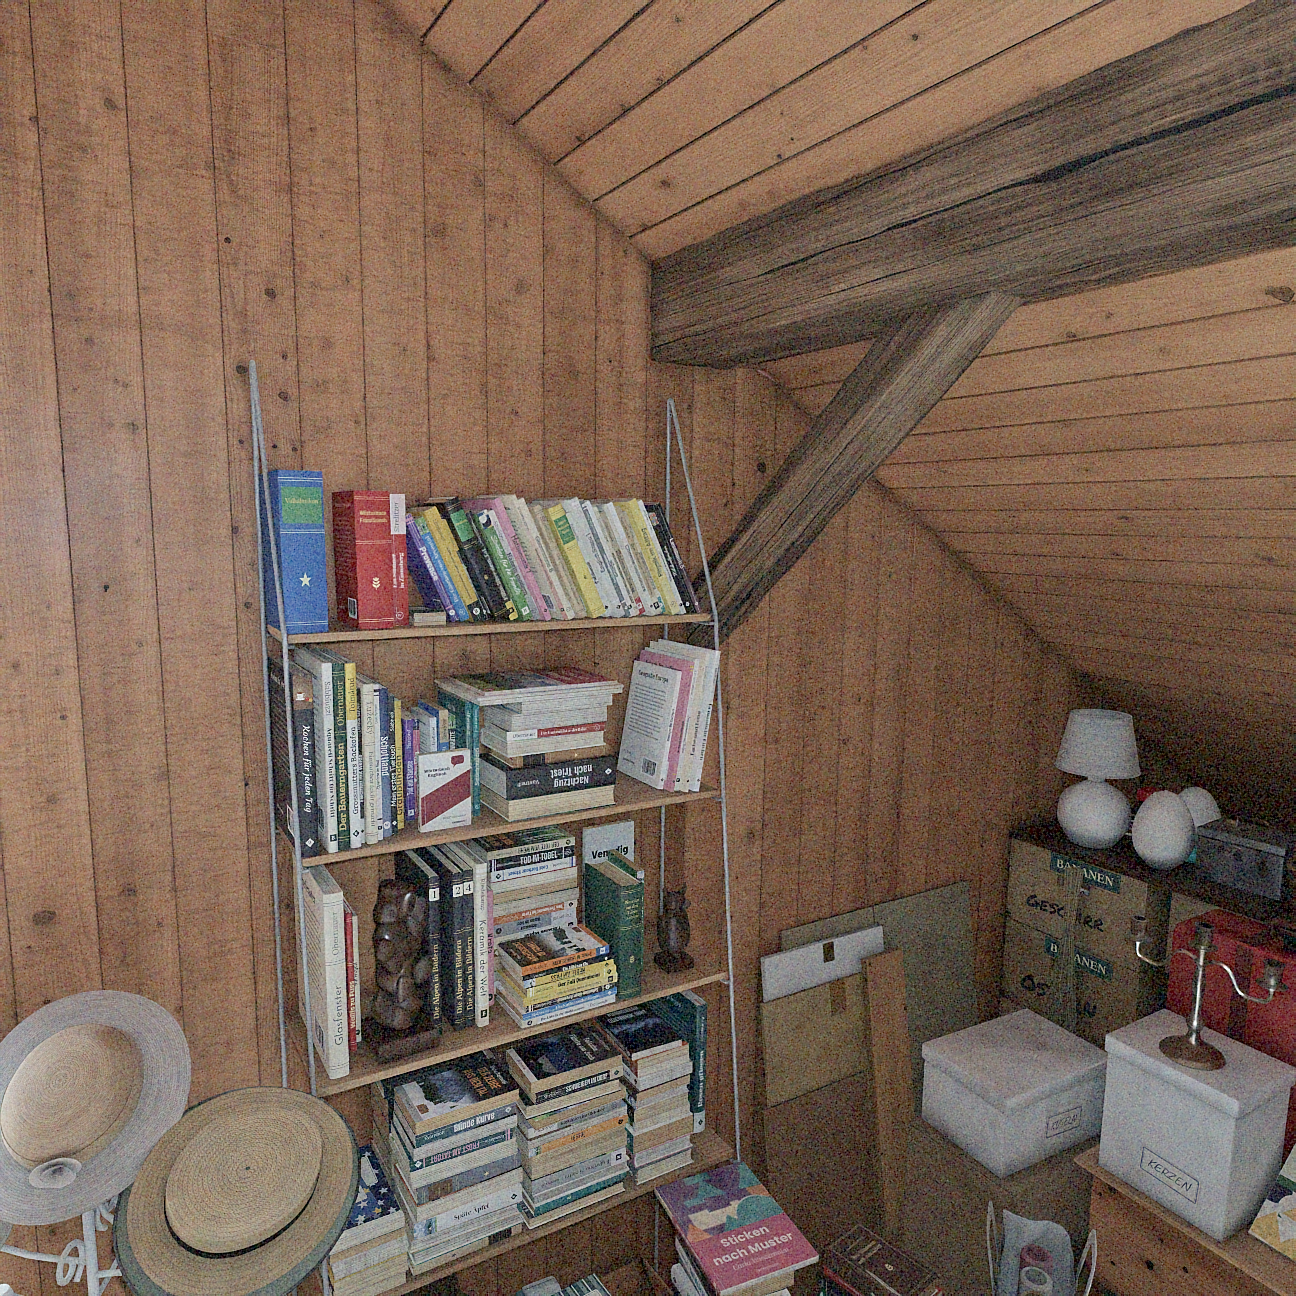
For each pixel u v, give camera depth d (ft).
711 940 7.066
